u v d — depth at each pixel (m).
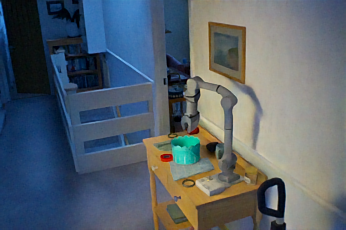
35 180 3.633
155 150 2.370
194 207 1.765
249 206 1.940
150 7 3.281
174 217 2.496
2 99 6.303
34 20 6.293
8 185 3.552
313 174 1.570
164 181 2.276
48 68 6.543
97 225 2.891
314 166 1.555
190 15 2.477
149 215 2.996
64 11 6.175
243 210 1.932
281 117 1.726
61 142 4.543
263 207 1.357
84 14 5.513
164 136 2.586
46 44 6.396
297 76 1.566
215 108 2.394
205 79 2.465
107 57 5.841
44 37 6.346
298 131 1.622
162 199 3.218
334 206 1.468
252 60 1.881
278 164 1.813
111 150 3.737
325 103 1.431
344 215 1.407
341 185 1.417
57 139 4.641
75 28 6.216
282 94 1.689
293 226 1.772
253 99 1.935
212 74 2.351
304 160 1.614
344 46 1.289
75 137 3.545
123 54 4.704
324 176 1.504
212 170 2.078
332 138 1.425
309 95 1.513
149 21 3.427
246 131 2.062
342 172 1.401
